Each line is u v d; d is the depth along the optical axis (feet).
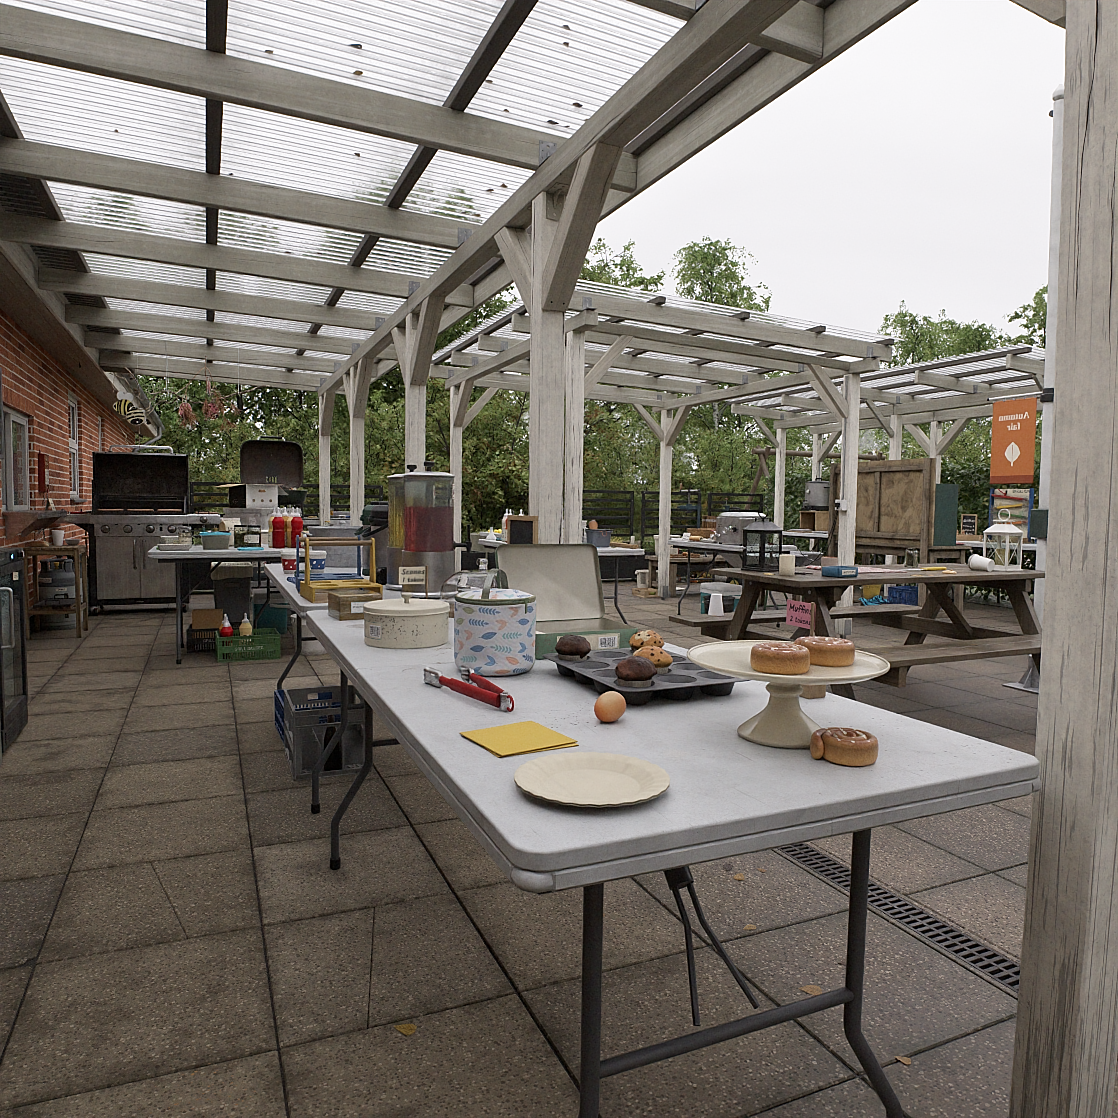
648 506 82.975
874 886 7.423
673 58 6.385
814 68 6.763
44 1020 5.274
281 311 16.986
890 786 3.104
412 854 7.999
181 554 16.845
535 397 9.180
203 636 18.868
